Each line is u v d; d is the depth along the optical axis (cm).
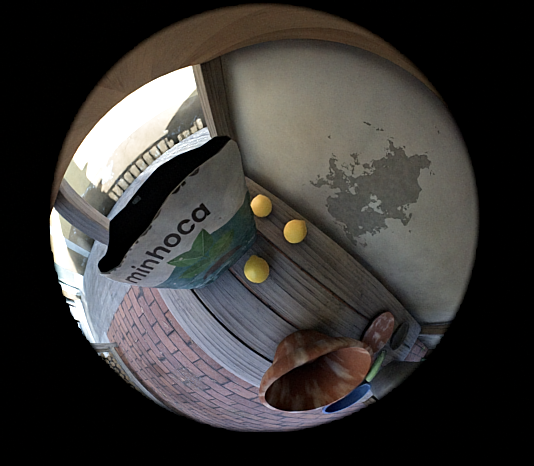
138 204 10.7
